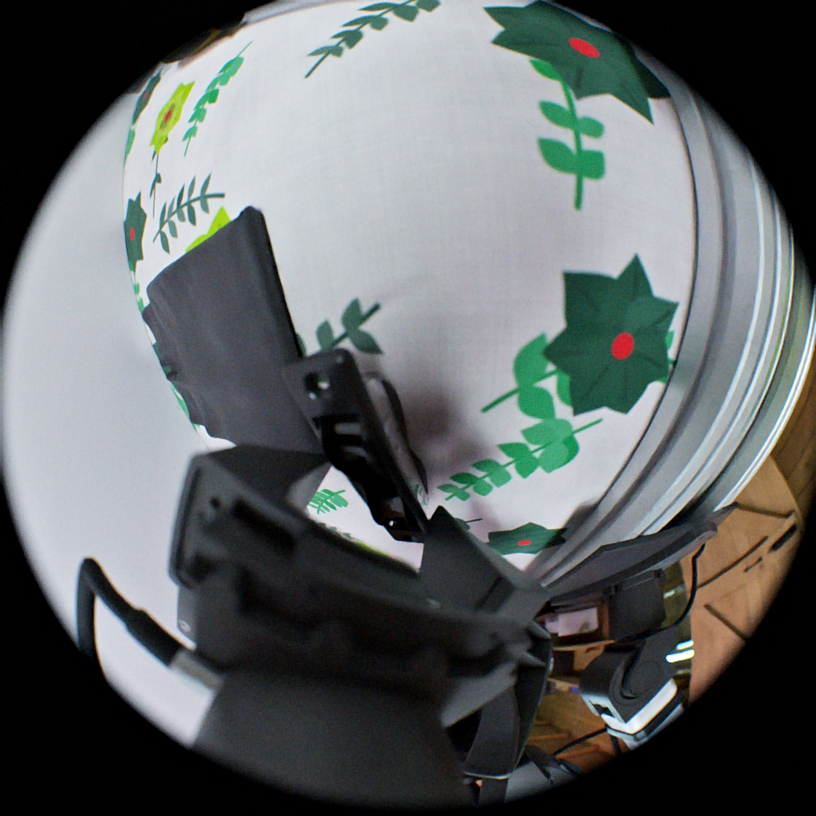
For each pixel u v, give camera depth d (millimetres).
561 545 183
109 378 99
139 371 136
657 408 84
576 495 134
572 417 102
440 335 95
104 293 77
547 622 1289
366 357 108
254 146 52
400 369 108
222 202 70
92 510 59
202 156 50
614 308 69
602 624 945
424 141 51
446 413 117
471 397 108
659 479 74
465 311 87
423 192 64
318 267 87
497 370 98
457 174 58
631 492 101
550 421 106
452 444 128
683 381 63
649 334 68
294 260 87
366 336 102
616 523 105
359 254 82
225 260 75
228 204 71
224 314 93
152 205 64
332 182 65
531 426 110
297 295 96
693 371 55
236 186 65
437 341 97
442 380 107
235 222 65
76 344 55
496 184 57
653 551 94
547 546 187
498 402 107
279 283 94
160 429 163
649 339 69
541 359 90
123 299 102
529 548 193
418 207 68
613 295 66
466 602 62
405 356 104
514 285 77
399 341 100
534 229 63
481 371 100
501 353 93
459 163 55
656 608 67
